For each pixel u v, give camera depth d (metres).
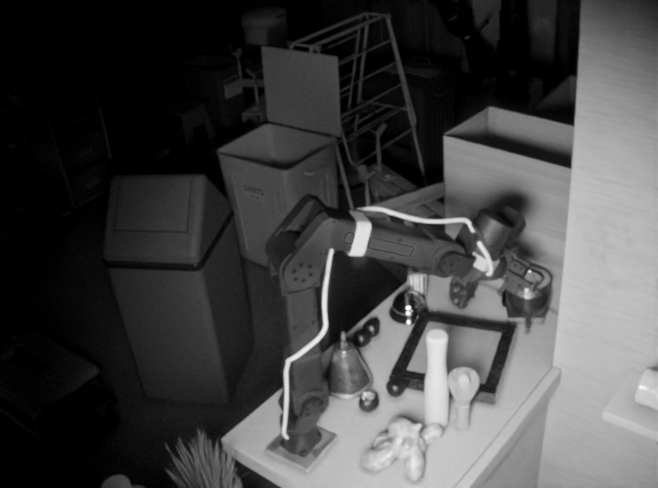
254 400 2.785
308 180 3.235
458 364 1.409
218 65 5.067
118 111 4.648
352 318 3.135
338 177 3.891
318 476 1.254
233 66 4.834
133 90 4.683
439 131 3.959
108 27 4.500
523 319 1.520
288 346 1.178
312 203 1.132
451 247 1.173
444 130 3.995
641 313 1.224
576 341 1.347
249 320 2.951
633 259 1.188
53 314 3.405
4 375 2.593
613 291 1.243
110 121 4.757
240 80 4.247
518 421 1.302
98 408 2.607
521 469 1.464
